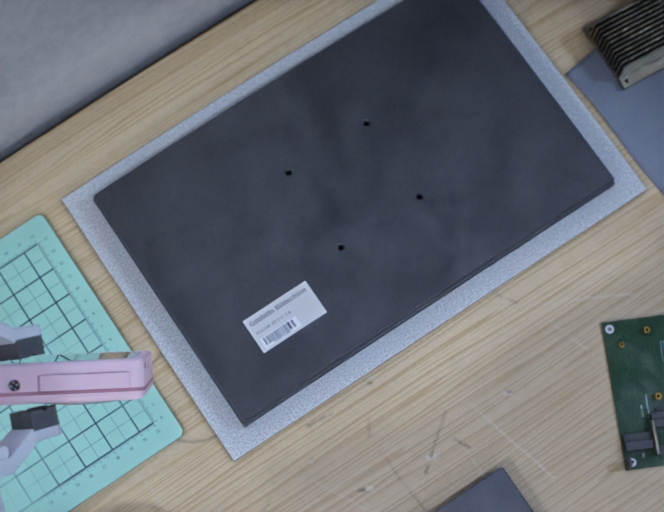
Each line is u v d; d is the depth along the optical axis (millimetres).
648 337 908
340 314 895
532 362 909
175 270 901
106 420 905
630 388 903
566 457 900
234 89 934
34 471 901
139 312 914
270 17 945
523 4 944
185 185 909
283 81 918
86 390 538
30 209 929
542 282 916
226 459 903
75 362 536
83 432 904
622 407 902
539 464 899
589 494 896
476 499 887
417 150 909
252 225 904
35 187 931
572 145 908
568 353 909
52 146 935
